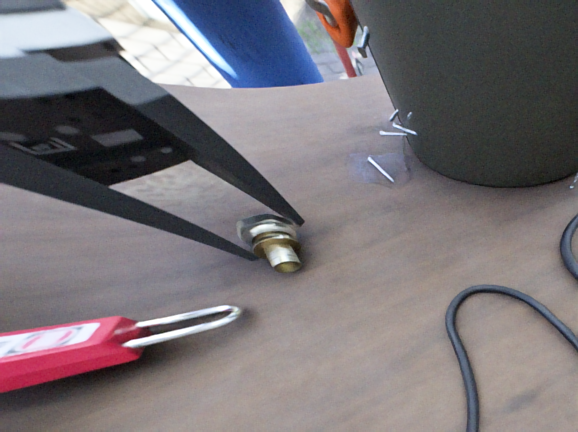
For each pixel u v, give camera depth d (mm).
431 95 244
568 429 203
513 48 202
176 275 269
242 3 509
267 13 524
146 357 233
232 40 523
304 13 2357
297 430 204
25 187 190
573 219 293
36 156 211
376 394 215
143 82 195
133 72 194
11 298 258
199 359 231
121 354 212
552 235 293
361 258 279
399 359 228
